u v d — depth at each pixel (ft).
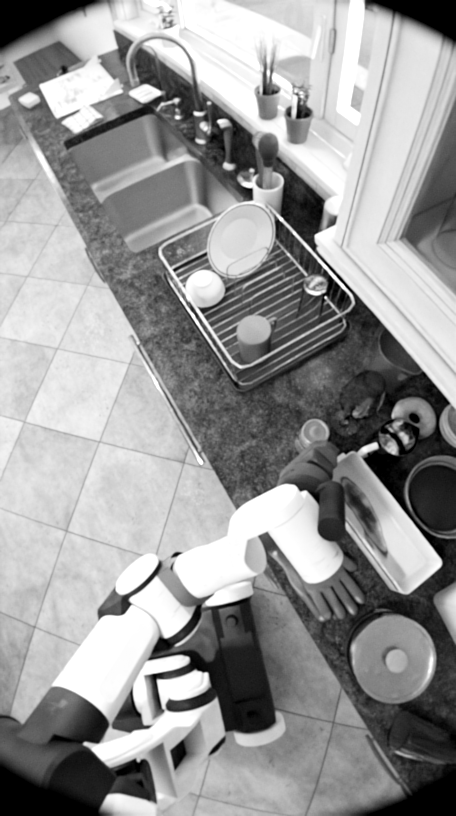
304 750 4.415
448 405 2.709
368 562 2.542
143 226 4.822
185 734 2.485
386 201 1.276
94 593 5.314
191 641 4.535
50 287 7.396
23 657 5.022
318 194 3.362
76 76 5.149
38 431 6.287
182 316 3.360
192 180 4.606
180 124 4.421
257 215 3.017
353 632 2.278
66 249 7.745
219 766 4.400
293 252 3.309
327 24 2.337
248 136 3.777
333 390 3.013
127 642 1.572
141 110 4.686
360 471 2.694
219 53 3.738
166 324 3.340
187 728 2.534
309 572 1.541
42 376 6.664
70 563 5.486
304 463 1.932
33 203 8.403
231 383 3.016
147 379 6.502
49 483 5.950
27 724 1.187
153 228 4.862
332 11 2.223
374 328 3.191
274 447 2.877
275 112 3.310
